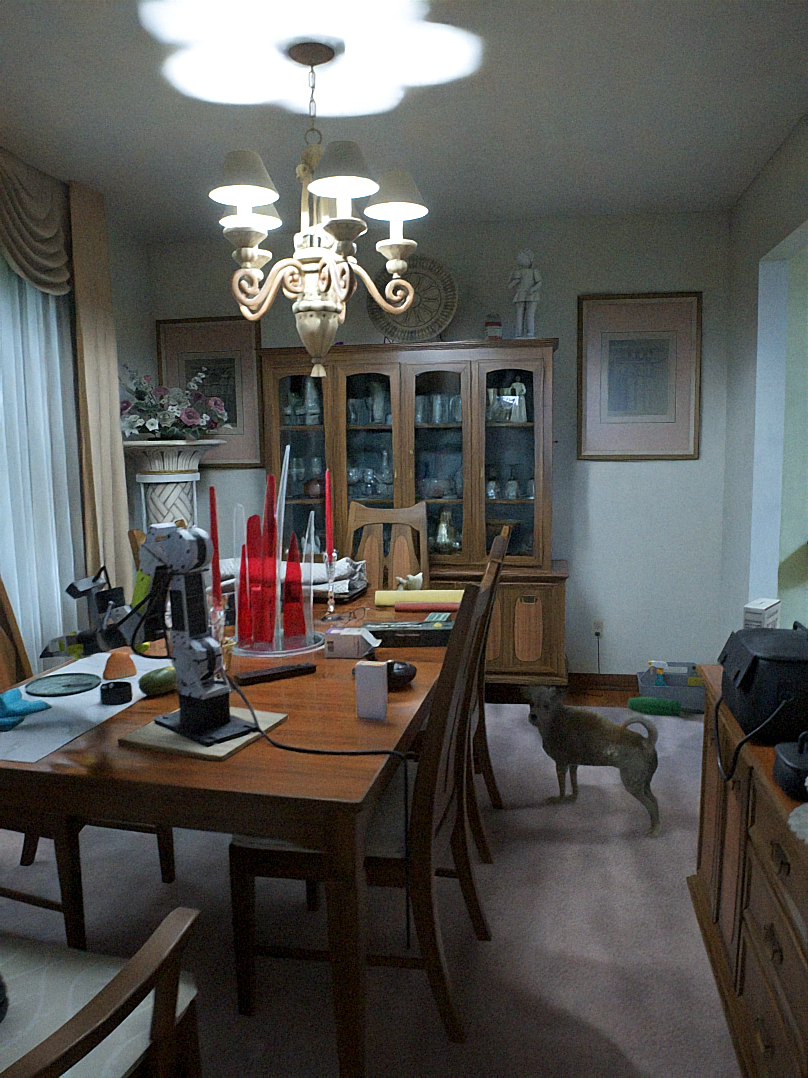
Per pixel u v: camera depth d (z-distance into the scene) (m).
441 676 1.699
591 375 4.139
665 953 2.083
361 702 1.781
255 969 2.049
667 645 4.264
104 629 1.627
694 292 3.976
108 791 1.499
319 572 2.997
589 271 4.093
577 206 3.885
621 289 4.077
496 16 2.075
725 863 1.799
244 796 1.413
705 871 2.028
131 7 1.986
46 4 1.950
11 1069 0.937
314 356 2.367
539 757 3.412
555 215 4.046
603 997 1.921
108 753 1.590
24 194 2.947
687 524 4.167
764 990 1.420
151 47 2.204
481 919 2.153
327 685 2.021
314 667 2.124
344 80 2.456
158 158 3.111
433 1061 1.728
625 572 4.254
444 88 2.526
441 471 4.330
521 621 3.953
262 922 2.257
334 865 1.408
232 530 4.613
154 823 1.486
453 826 2.037
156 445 3.774
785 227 2.981
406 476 3.985
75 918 2.006
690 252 3.995
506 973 2.022
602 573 4.276
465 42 2.219
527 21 2.102
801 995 1.228
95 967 1.324
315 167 2.288
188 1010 1.282
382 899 2.368
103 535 3.633
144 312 4.453
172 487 3.968
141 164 3.173
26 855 2.550
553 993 1.941
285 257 4.359
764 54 2.277
